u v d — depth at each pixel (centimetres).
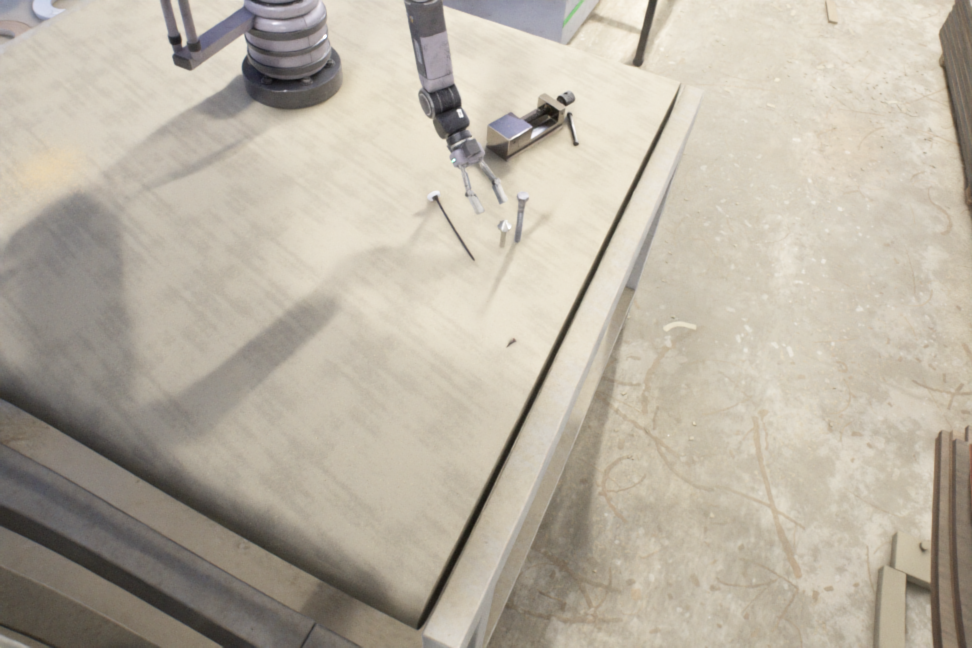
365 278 118.4
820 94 332.8
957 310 245.2
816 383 218.1
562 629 161.7
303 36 139.1
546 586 168.5
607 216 134.8
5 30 267.6
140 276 113.7
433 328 112.8
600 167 144.7
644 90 165.7
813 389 216.4
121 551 92.5
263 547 90.7
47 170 127.7
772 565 176.8
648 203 141.2
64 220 119.9
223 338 107.5
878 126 319.5
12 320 104.9
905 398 217.0
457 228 128.6
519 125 142.3
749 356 222.9
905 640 166.2
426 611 87.8
